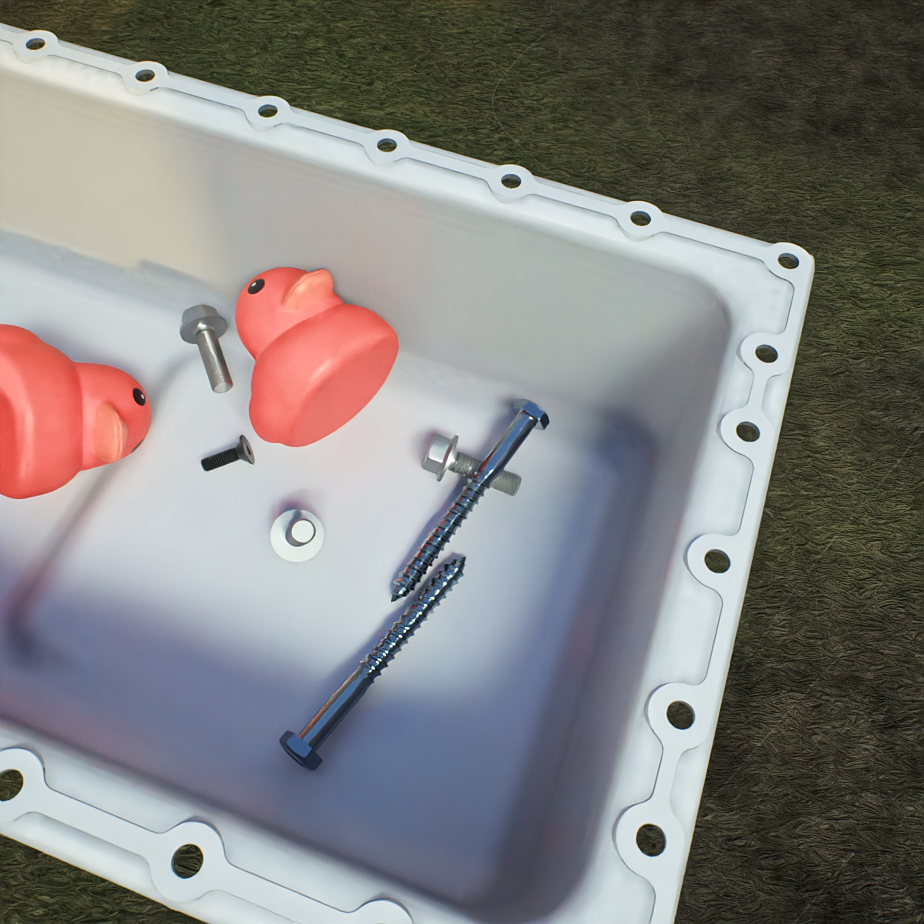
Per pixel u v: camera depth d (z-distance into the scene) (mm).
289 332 404
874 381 517
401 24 681
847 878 385
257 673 409
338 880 236
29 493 403
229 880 233
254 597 427
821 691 425
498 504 457
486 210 365
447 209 371
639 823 244
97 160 429
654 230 354
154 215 452
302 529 385
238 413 477
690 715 419
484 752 396
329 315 409
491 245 381
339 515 450
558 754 384
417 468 466
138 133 401
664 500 351
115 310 509
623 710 273
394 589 421
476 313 426
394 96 639
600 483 465
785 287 342
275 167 387
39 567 428
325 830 373
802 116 632
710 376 346
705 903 379
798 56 666
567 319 405
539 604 431
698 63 661
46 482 402
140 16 683
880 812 398
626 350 409
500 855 373
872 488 481
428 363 478
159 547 437
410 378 486
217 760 389
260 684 407
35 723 385
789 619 443
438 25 681
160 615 421
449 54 664
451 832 379
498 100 638
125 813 241
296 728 398
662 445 426
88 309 509
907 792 403
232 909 231
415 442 473
